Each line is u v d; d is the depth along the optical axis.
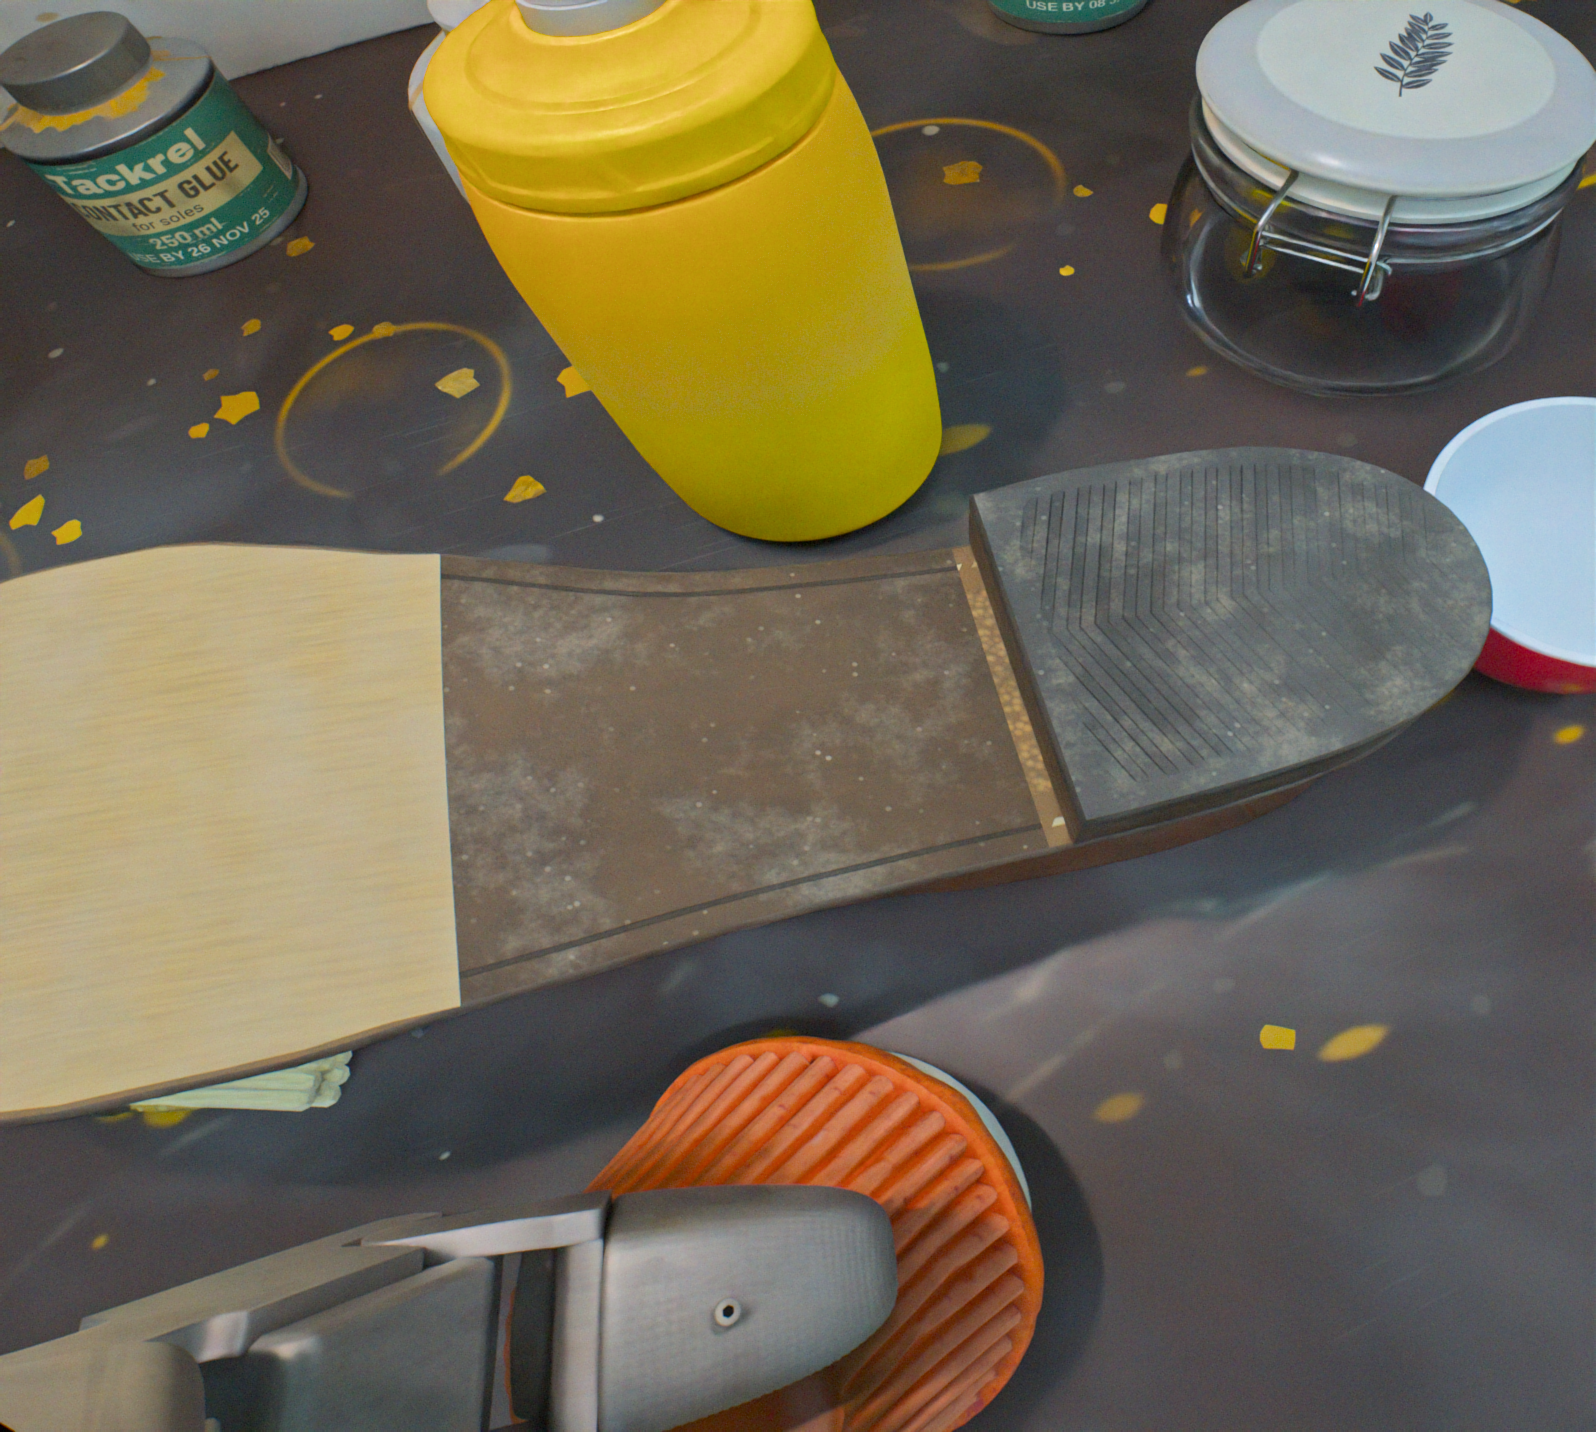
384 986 0.141
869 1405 0.129
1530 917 0.229
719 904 0.160
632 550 0.301
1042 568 0.193
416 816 0.159
